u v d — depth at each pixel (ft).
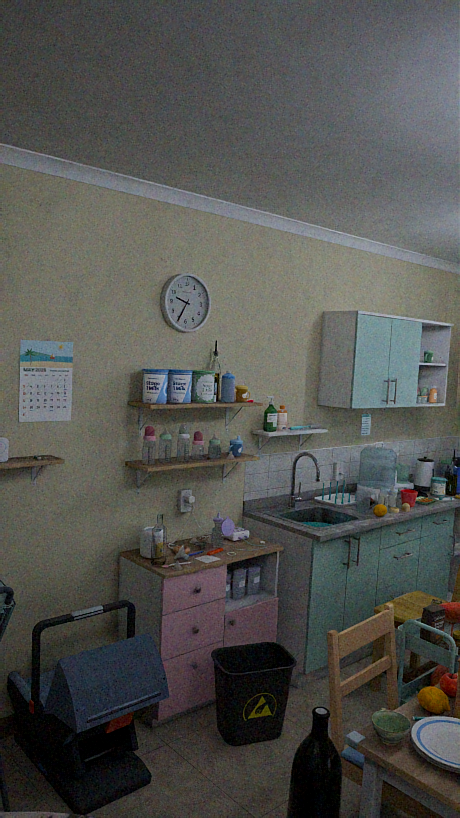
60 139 7.947
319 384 13.208
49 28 5.123
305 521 12.541
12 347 8.793
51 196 8.945
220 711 9.526
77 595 9.883
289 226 12.100
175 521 11.050
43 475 9.299
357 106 6.428
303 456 13.142
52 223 8.997
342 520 12.332
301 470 13.144
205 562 10.000
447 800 4.990
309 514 12.616
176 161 8.659
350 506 12.929
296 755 5.345
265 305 11.982
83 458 9.716
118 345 9.930
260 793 8.377
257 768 8.896
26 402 8.993
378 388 13.121
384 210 10.854
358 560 11.447
